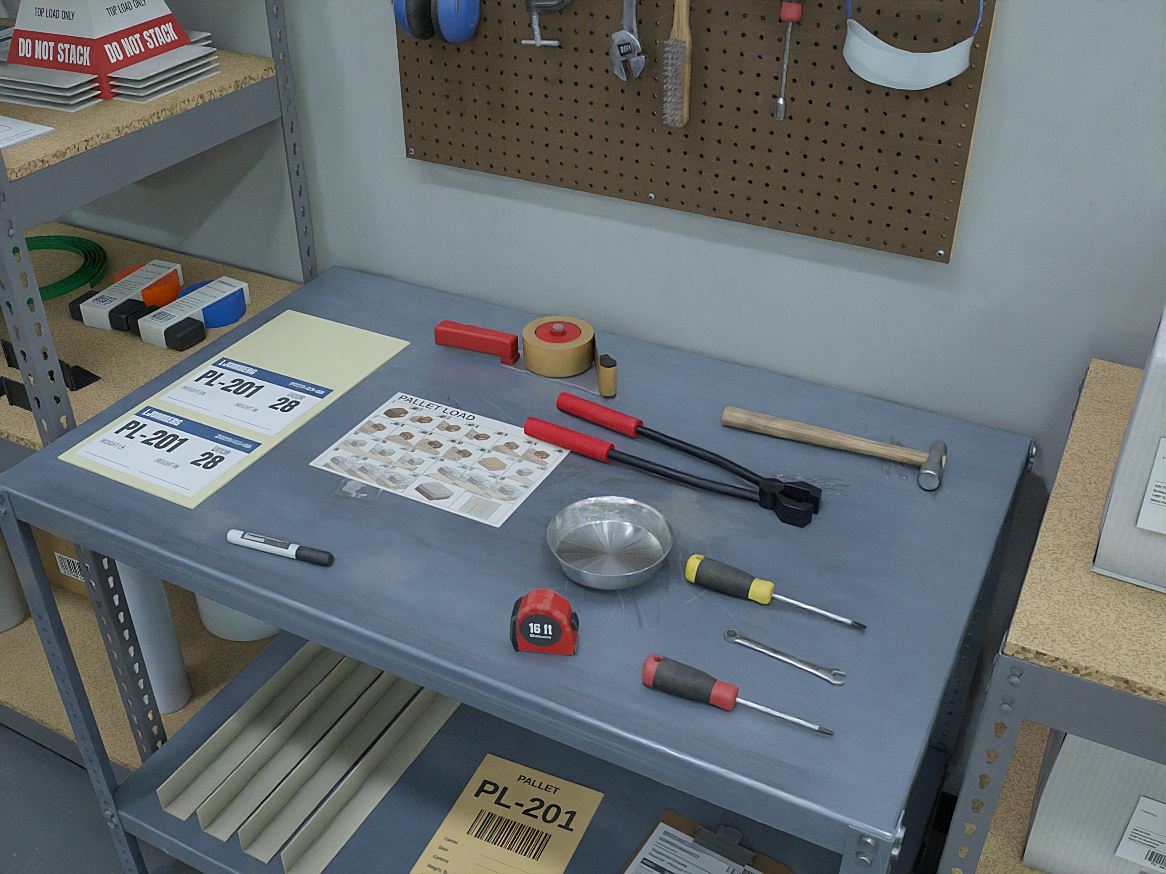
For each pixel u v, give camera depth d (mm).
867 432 1625
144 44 1771
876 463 1562
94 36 1692
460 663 1249
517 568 1381
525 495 1501
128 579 2035
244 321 2028
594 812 1872
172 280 2082
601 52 1658
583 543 1401
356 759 1961
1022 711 1101
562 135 1756
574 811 1873
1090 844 1290
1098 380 1471
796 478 1533
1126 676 1035
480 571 1376
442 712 2051
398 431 1627
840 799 1096
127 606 1891
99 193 1628
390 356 1797
